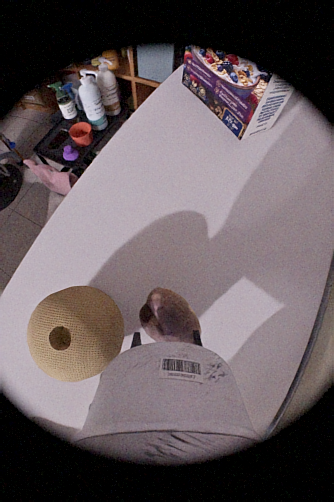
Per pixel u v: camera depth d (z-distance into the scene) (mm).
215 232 197
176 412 59
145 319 154
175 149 221
